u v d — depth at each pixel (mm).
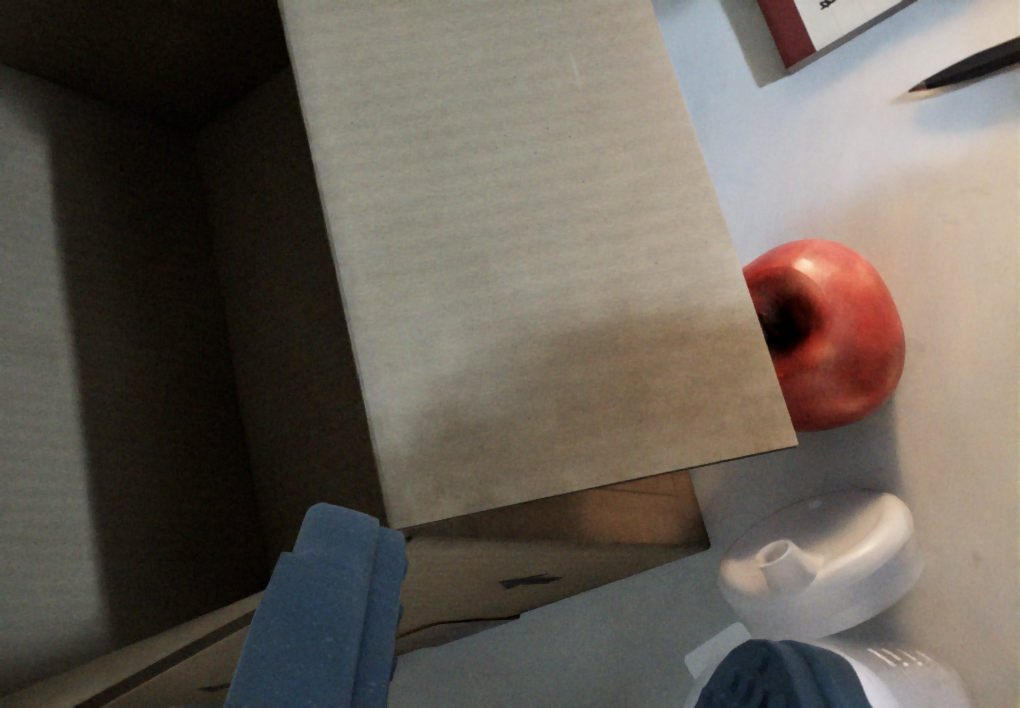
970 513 436
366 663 108
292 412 639
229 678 511
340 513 130
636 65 401
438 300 363
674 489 484
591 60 400
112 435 585
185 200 694
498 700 542
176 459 612
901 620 445
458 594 439
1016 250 441
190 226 688
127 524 571
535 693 531
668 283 373
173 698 526
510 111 390
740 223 507
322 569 118
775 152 503
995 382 438
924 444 450
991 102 454
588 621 521
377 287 362
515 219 376
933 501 445
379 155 379
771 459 484
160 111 694
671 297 371
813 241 439
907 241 465
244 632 410
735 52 521
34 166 612
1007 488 430
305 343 641
